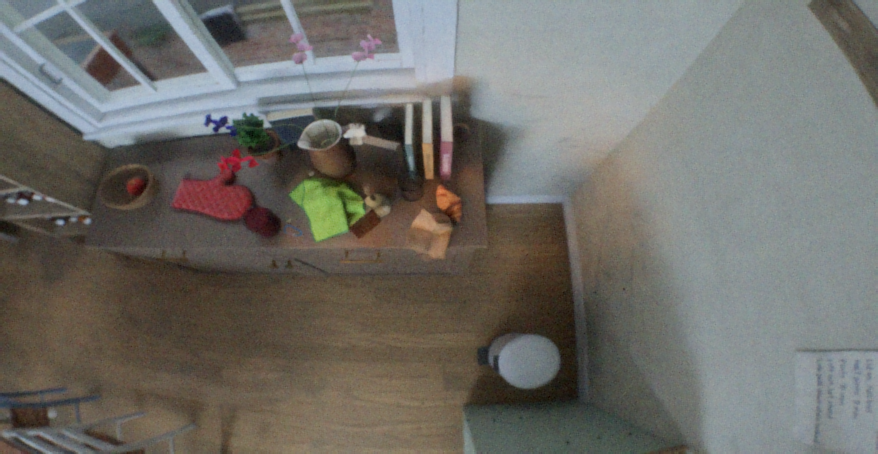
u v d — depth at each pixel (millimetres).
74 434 995
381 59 959
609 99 1011
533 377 1327
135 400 1602
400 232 1024
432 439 1582
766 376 569
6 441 833
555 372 1344
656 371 1015
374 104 1004
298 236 1023
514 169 1550
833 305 430
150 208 1059
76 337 1707
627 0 626
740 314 682
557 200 1923
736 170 700
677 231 956
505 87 978
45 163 858
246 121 904
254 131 924
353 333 1753
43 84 715
